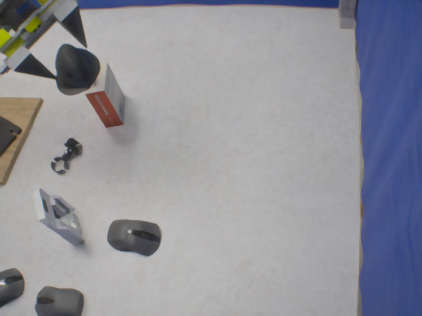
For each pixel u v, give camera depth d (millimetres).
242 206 731
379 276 514
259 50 932
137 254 711
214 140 815
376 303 521
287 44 931
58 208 709
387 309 462
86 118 899
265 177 755
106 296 677
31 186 823
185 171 787
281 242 686
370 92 702
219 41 967
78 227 742
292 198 725
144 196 771
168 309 652
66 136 880
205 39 978
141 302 664
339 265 649
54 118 915
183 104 877
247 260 678
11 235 767
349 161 747
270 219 711
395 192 484
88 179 810
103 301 673
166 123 856
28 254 740
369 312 553
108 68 807
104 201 778
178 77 922
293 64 894
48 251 738
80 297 665
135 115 881
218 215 729
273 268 664
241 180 759
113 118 846
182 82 912
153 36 1014
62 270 714
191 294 660
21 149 882
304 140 785
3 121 903
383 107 601
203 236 712
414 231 388
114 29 1056
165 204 756
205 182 768
